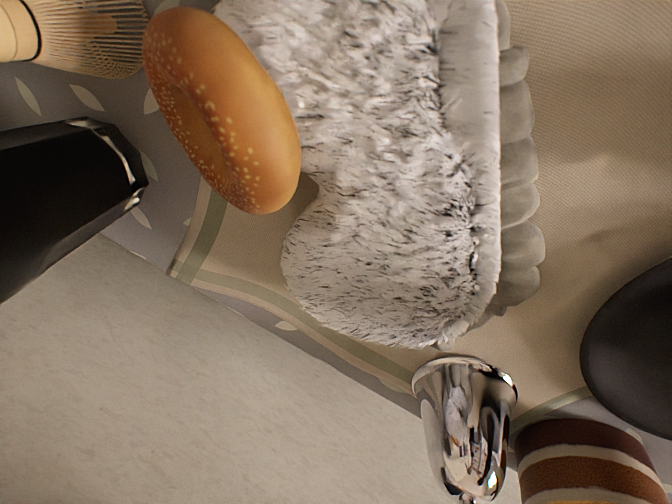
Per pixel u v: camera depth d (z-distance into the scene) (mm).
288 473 386
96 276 463
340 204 195
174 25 137
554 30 154
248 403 423
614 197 179
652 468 237
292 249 221
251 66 138
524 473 259
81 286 445
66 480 311
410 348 245
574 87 162
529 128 165
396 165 168
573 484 226
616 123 164
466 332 231
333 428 442
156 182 267
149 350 421
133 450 346
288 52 158
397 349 275
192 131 196
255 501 355
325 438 429
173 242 294
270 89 143
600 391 226
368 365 293
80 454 328
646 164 168
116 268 483
